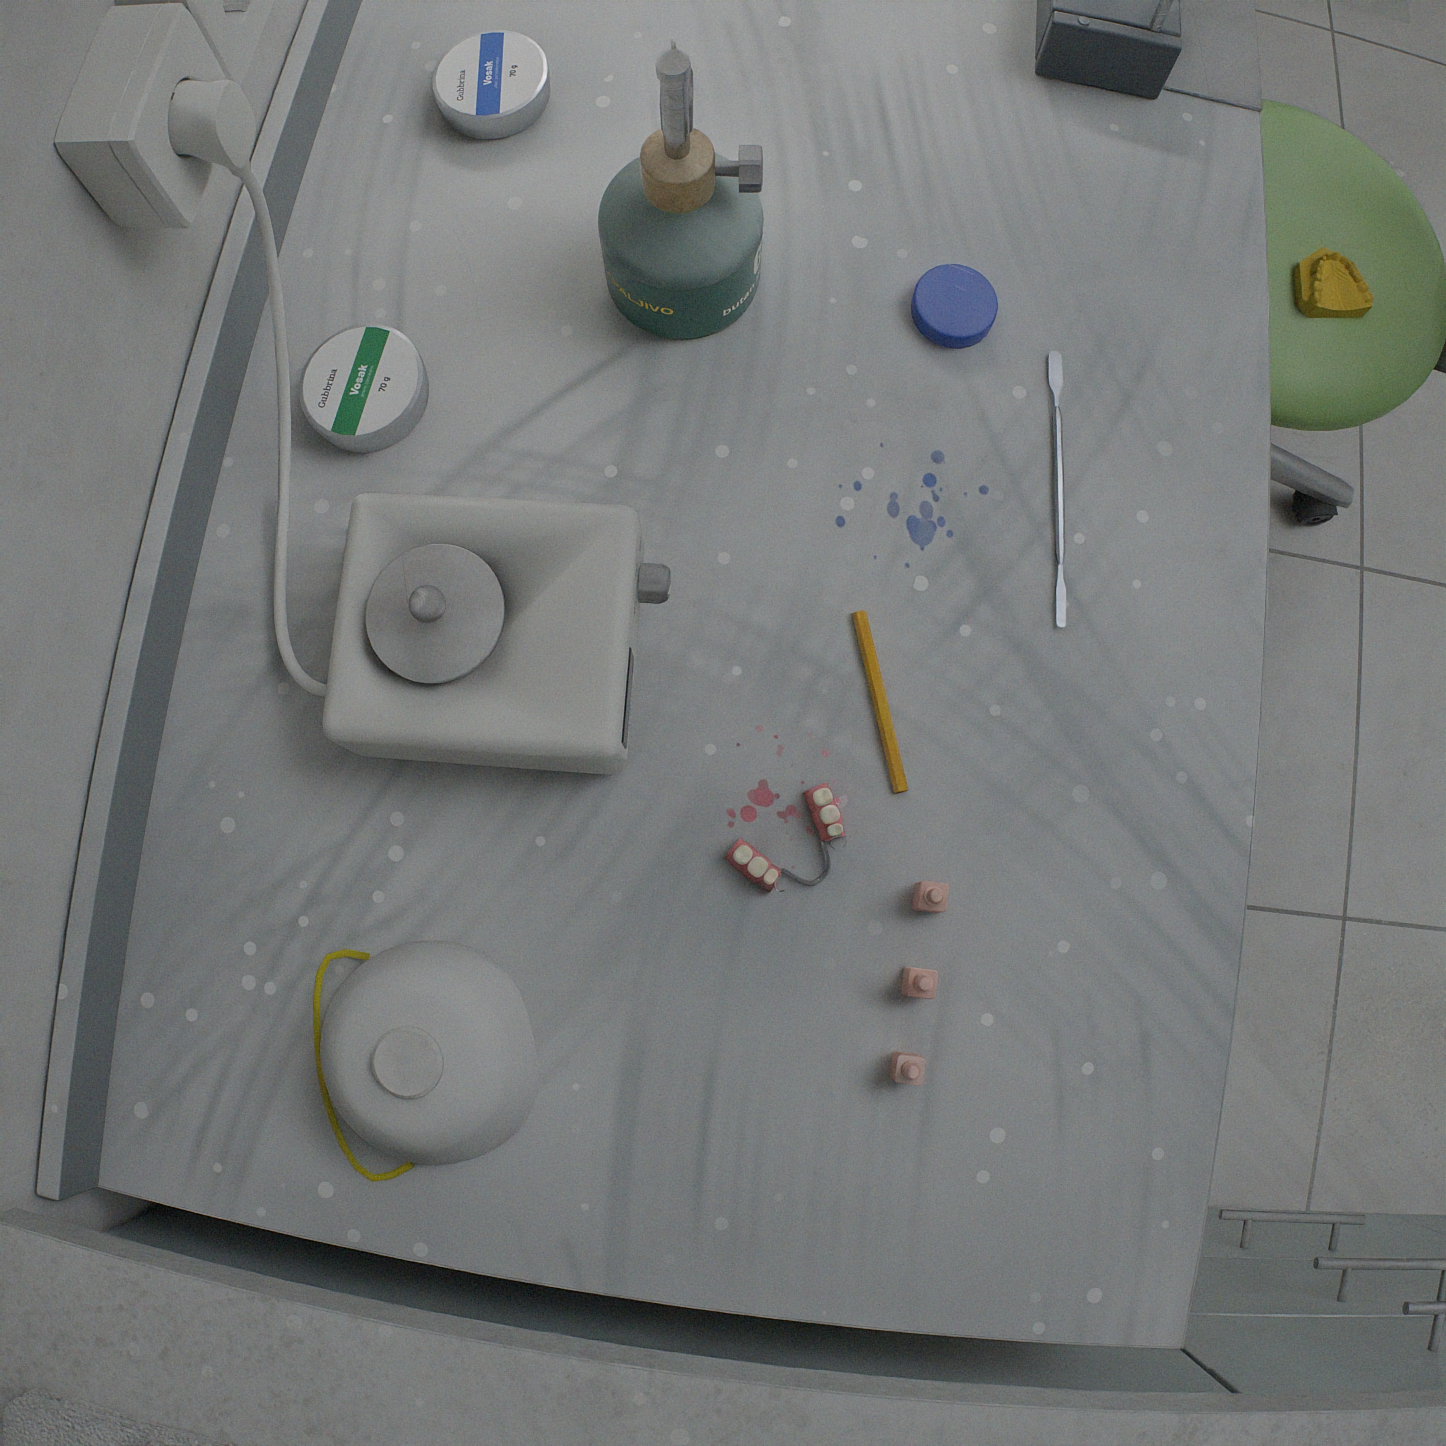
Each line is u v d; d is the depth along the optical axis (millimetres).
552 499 715
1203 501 716
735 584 707
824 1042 667
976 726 695
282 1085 663
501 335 732
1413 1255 1065
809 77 763
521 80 734
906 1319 643
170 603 679
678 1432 540
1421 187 1637
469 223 745
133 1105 660
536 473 718
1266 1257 1046
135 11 505
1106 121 759
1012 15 773
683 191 616
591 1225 651
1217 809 687
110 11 506
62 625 593
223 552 711
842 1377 564
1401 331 1038
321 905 679
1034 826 686
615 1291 646
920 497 716
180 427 671
